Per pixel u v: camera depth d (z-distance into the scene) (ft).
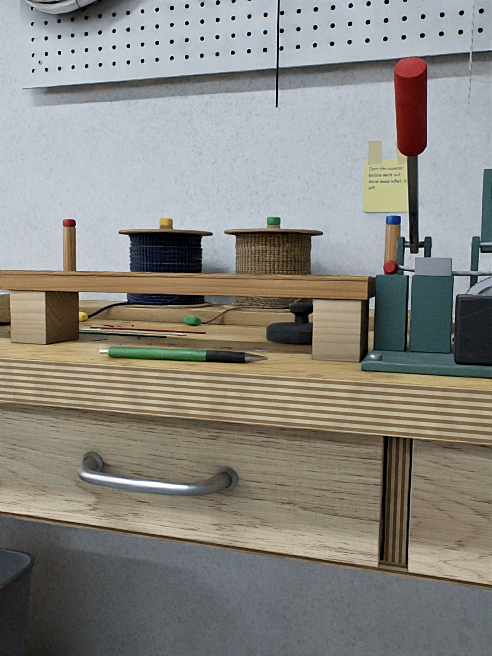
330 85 3.183
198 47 3.281
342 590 3.393
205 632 3.658
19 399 1.747
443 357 1.669
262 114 3.298
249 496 1.775
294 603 3.480
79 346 2.002
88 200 3.640
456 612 3.225
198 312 2.856
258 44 3.187
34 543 3.958
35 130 3.703
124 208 3.578
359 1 3.026
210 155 3.401
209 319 2.843
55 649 3.981
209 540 1.823
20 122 3.728
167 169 3.481
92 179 3.621
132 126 3.520
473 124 3.003
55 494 1.965
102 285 1.942
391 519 1.728
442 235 3.088
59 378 1.703
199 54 3.282
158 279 1.885
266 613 3.535
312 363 1.711
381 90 3.113
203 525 1.825
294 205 3.290
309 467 1.716
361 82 3.138
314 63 3.114
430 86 3.045
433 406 1.421
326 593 3.421
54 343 2.070
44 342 2.029
